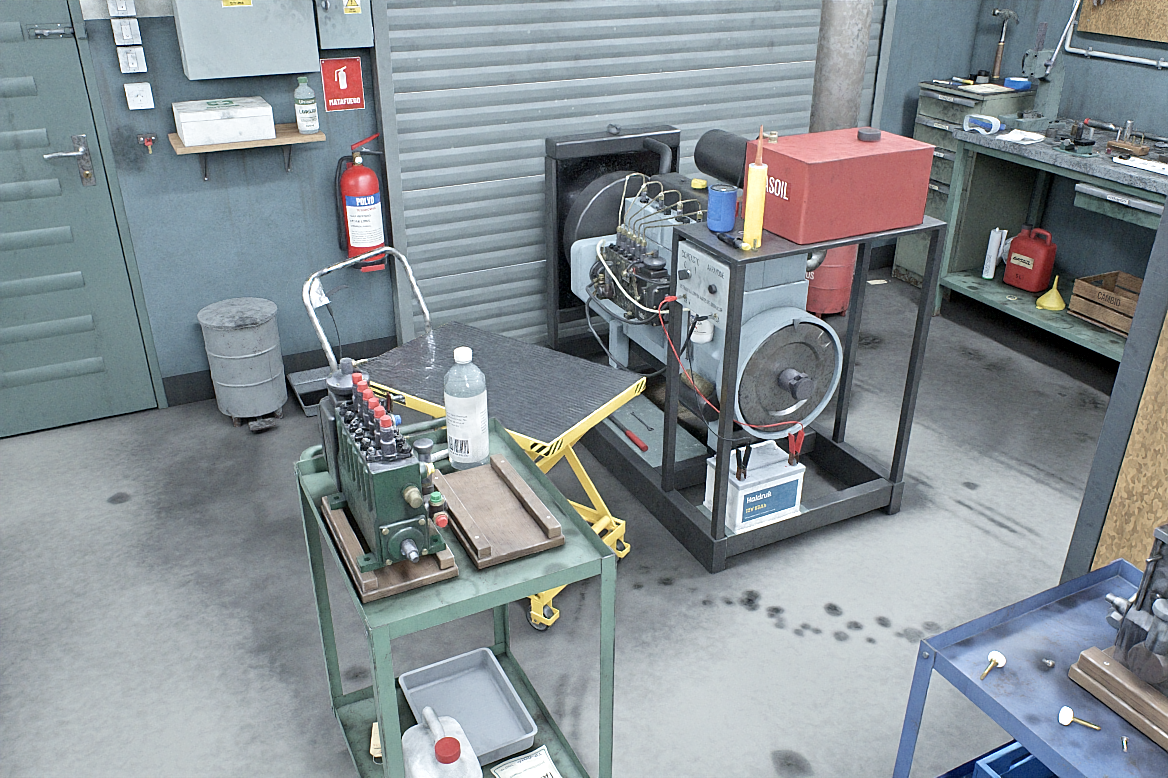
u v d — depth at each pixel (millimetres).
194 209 3606
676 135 3913
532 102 3989
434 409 2552
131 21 3234
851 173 2573
